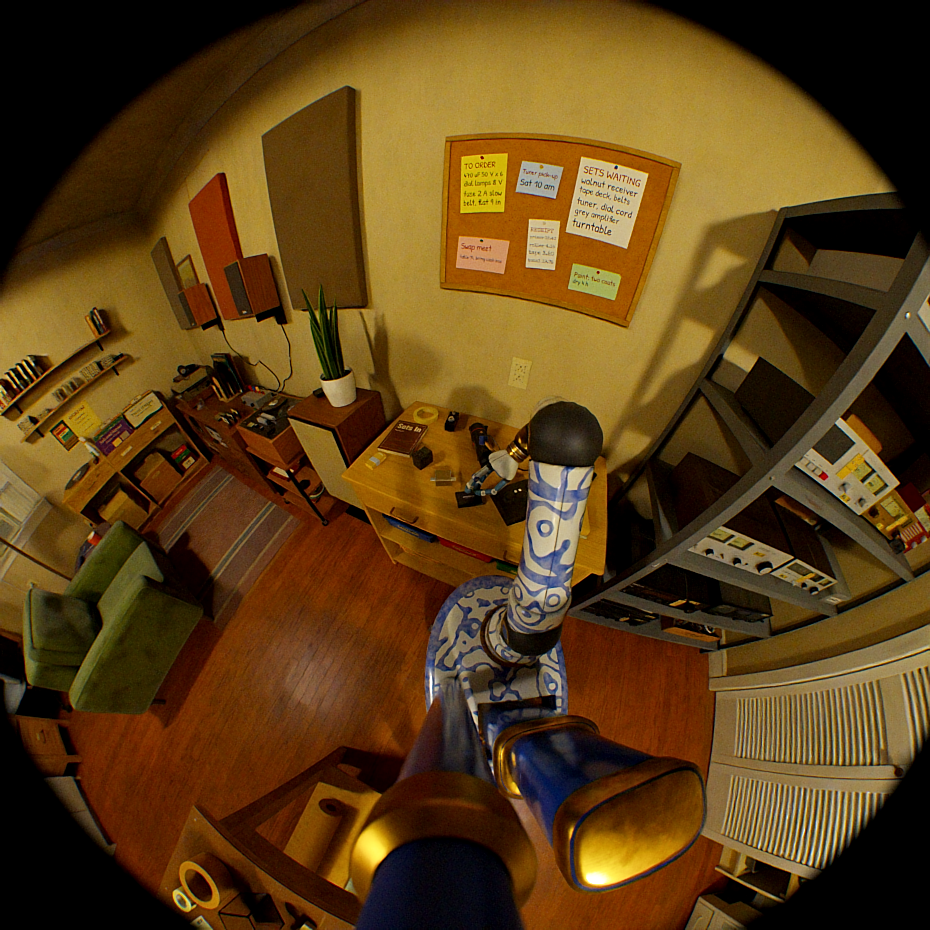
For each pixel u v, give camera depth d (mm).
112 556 598
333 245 579
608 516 1081
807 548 422
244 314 747
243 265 571
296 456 1115
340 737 759
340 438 902
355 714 846
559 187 346
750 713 571
